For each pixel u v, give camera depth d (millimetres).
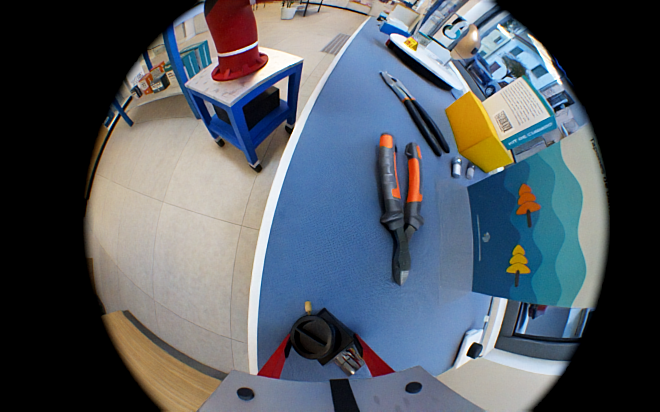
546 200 93
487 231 214
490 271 197
